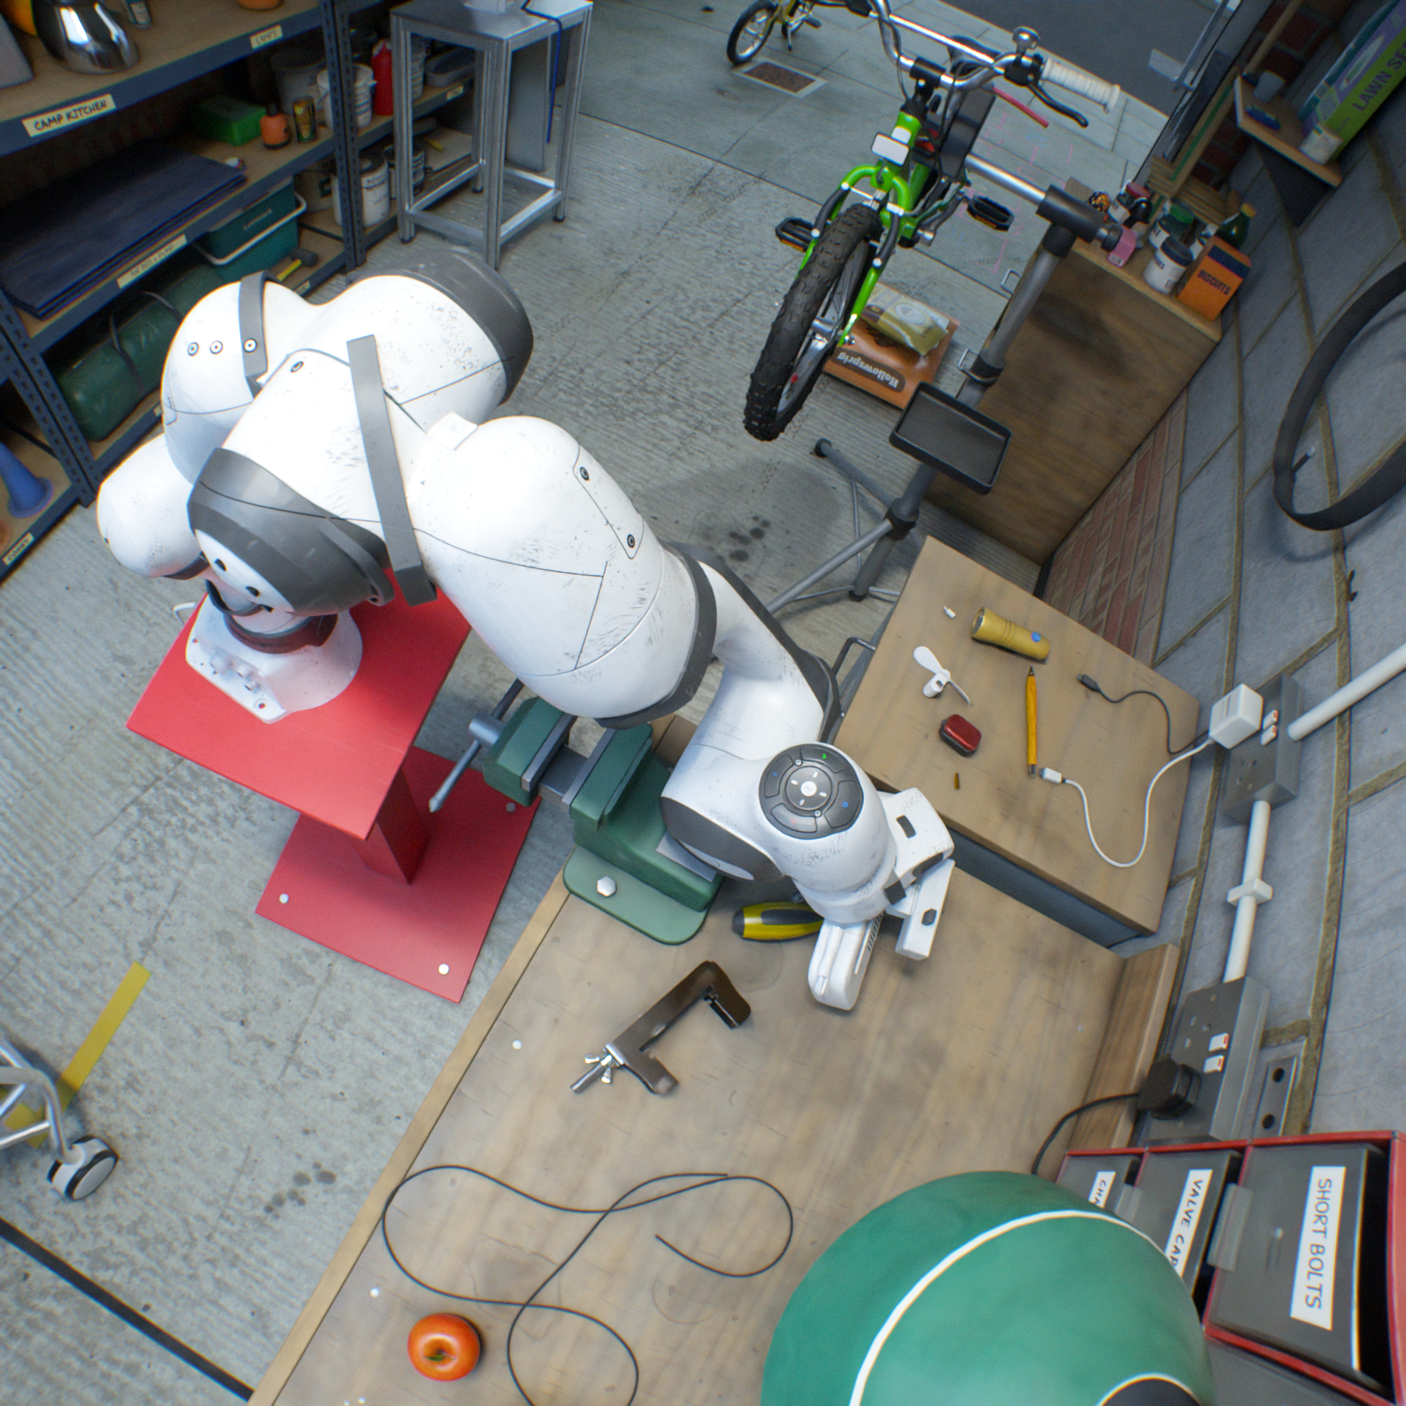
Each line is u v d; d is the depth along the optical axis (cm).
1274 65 173.7
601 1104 71.8
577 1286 63.7
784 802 57.3
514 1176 67.3
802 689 66.2
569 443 40.0
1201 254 149.5
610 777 71.8
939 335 250.4
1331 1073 50.6
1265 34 169.9
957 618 100.7
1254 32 171.1
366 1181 135.3
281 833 161.1
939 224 140.5
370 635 96.4
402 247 247.3
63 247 149.8
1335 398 96.2
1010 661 99.6
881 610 216.7
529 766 70.7
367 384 36.7
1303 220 129.7
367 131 203.0
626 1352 61.6
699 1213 68.9
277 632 79.2
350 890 158.3
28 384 146.4
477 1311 60.8
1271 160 124.6
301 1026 145.5
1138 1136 70.1
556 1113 70.6
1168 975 79.2
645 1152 70.6
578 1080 70.2
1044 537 227.3
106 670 166.3
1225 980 67.4
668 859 75.3
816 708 67.2
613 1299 63.7
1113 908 87.6
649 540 44.8
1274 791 74.6
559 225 265.9
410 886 161.5
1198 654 112.2
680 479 222.6
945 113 88.3
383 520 37.8
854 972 72.5
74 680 163.3
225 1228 124.2
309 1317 57.1
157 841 153.6
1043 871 88.2
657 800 76.9
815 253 100.7
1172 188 170.0
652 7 391.1
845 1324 21.2
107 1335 111.8
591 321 244.9
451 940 158.6
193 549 61.3
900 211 105.4
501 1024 73.2
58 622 168.1
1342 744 69.4
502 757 70.6
